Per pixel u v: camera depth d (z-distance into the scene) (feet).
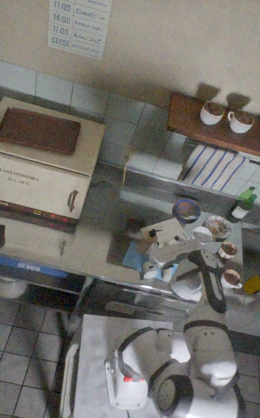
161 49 4.422
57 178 4.623
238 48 4.284
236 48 4.287
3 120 4.772
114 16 4.182
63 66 4.792
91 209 5.775
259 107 4.886
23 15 4.318
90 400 4.395
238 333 7.506
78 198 4.902
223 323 3.162
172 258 4.265
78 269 5.101
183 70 4.604
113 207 5.908
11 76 5.012
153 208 6.104
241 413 2.788
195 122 4.569
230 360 2.816
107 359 4.726
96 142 5.015
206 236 5.859
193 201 6.339
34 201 5.097
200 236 5.929
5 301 7.326
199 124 4.564
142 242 5.315
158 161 5.942
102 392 4.479
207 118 4.467
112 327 4.992
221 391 2.737
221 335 2.993
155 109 5.126
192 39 4.273
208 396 2.713
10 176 4.721
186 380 2.745
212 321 3.078
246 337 7.496
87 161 4.761
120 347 3.646
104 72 4.780
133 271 5.297
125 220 5.811
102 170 6.188
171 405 2.635
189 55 4.435
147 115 5.229
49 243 5.232
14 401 6.345
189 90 4.823
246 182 6.065
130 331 3.794
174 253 4.347
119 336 3.753
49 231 5.349
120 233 5.638
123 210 5.922
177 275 3.784
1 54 4.774
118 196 6.072
